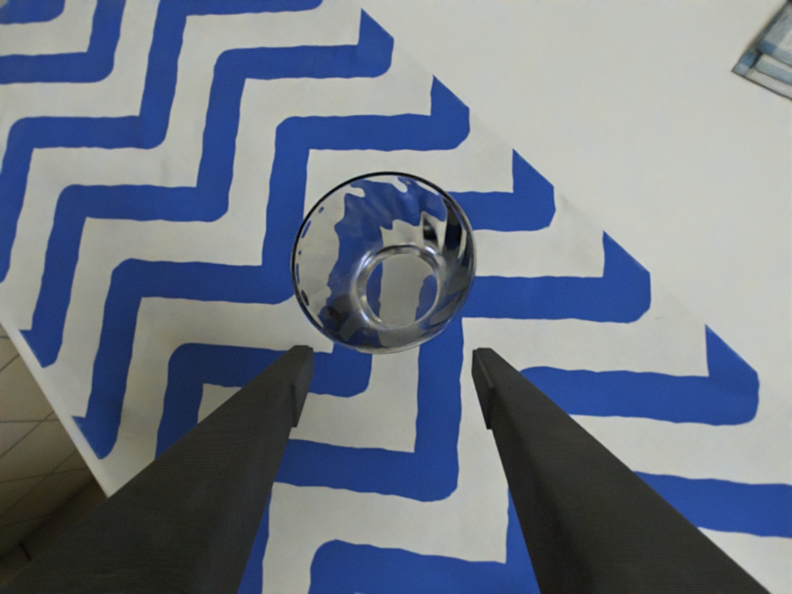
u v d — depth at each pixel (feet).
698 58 0.815
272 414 0.310
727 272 0.744
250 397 0.330
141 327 0.867
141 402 0.840
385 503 0.749
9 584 0.179
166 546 0.197
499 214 0.810
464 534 0.725
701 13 0.829
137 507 0.220
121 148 0.945
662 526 0.214
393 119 0.871
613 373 0.737
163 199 0.909
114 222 0.916
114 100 0.970
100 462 0.830
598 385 0.737
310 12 0.942
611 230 0.781
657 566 0.192
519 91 0.850
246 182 0.890
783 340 0.715
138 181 0.925
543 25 0.867
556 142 0.823
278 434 0.319
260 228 0.869
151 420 0.831
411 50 0.897
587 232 0.783
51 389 0.872
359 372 0.794
